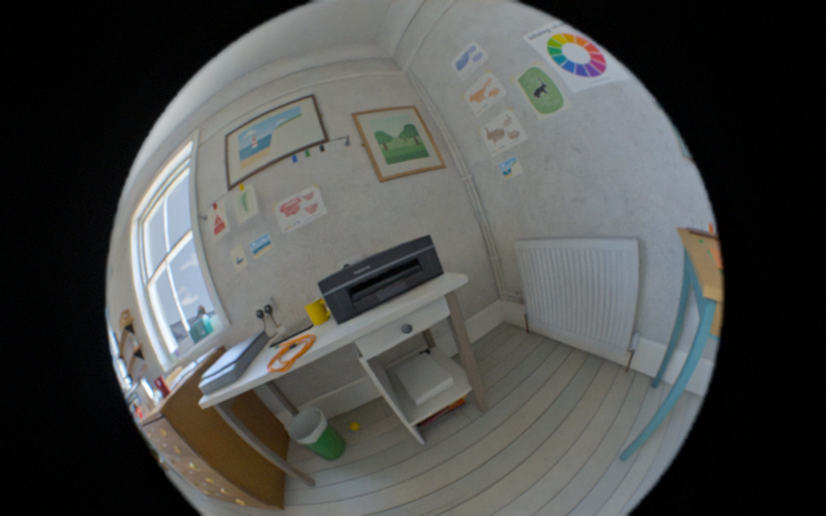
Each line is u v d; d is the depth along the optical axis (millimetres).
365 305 623
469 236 1320
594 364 696
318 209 952
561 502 208
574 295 746
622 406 379
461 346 702
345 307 612
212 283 729
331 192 962
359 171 995
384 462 707
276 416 975
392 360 1249
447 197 1218
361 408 1160
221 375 403
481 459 583
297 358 457
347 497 505
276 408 986
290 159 822
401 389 944
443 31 333
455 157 1129
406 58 735
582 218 613
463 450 664
